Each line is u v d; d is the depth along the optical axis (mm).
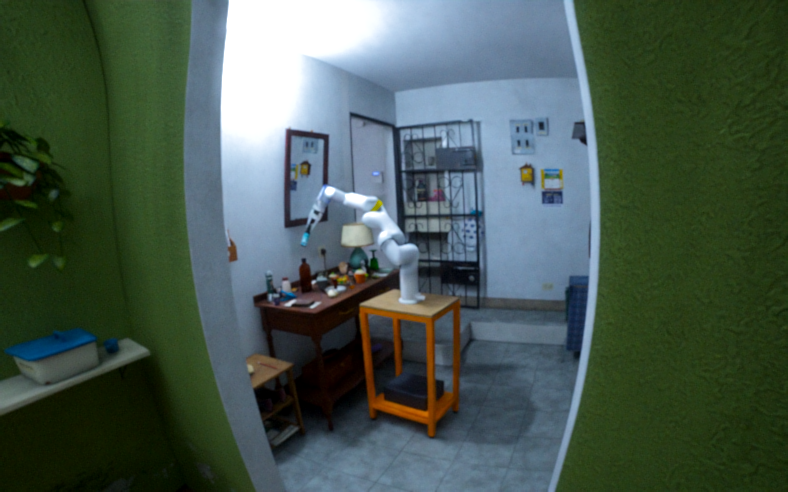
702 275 426
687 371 452
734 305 412
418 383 2138
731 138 386
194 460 1272
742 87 376
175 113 891
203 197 965
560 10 1620
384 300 2087
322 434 1992
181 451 1321
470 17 1858
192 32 830
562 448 648
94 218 1107
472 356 2992
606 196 485
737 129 382
